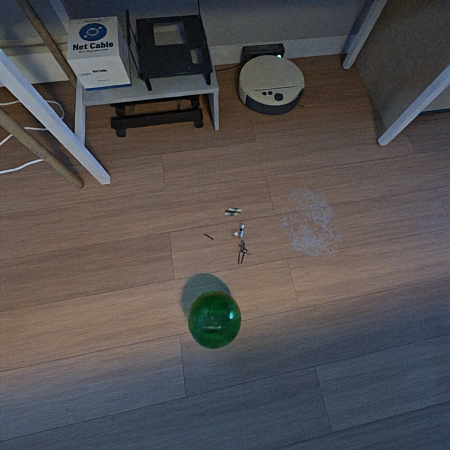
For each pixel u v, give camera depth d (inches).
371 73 49.19
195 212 39.74
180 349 32.79
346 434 30.37
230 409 30.72
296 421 30.60
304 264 37.57
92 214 38.83
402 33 40.98
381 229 40.19
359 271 37.59
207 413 30.47
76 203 39.35
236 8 42.47
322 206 41.16
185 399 30.88
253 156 44.02
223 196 40.97
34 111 25.19
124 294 34.88
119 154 42.89
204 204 40.30
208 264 36.91
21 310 33.57
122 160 42.49
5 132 43.40
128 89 35.42
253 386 31.69
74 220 38.35
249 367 32.42
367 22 44.00
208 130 45.57
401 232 40.17
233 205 40.48
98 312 33.92
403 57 41.51
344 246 38.88
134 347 32.63
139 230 38.26
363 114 48.68
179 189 41.05
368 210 41.30
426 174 44.38
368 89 50.70
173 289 35.42
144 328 33.48
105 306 34.22
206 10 41.90
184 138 44.69
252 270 36.89
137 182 41.15
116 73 33.40
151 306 34.49
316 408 31.17
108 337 32.90
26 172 40.86
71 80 43.51
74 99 46.66
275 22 45.87
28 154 42.07
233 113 47.25
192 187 41.29
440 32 35.02
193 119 42.57
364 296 36.31
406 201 42.24
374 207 41.55
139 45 34.76
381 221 40.70
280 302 35.47
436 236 40.21
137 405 30.44
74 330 33.01
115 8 39.25
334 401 31.52
